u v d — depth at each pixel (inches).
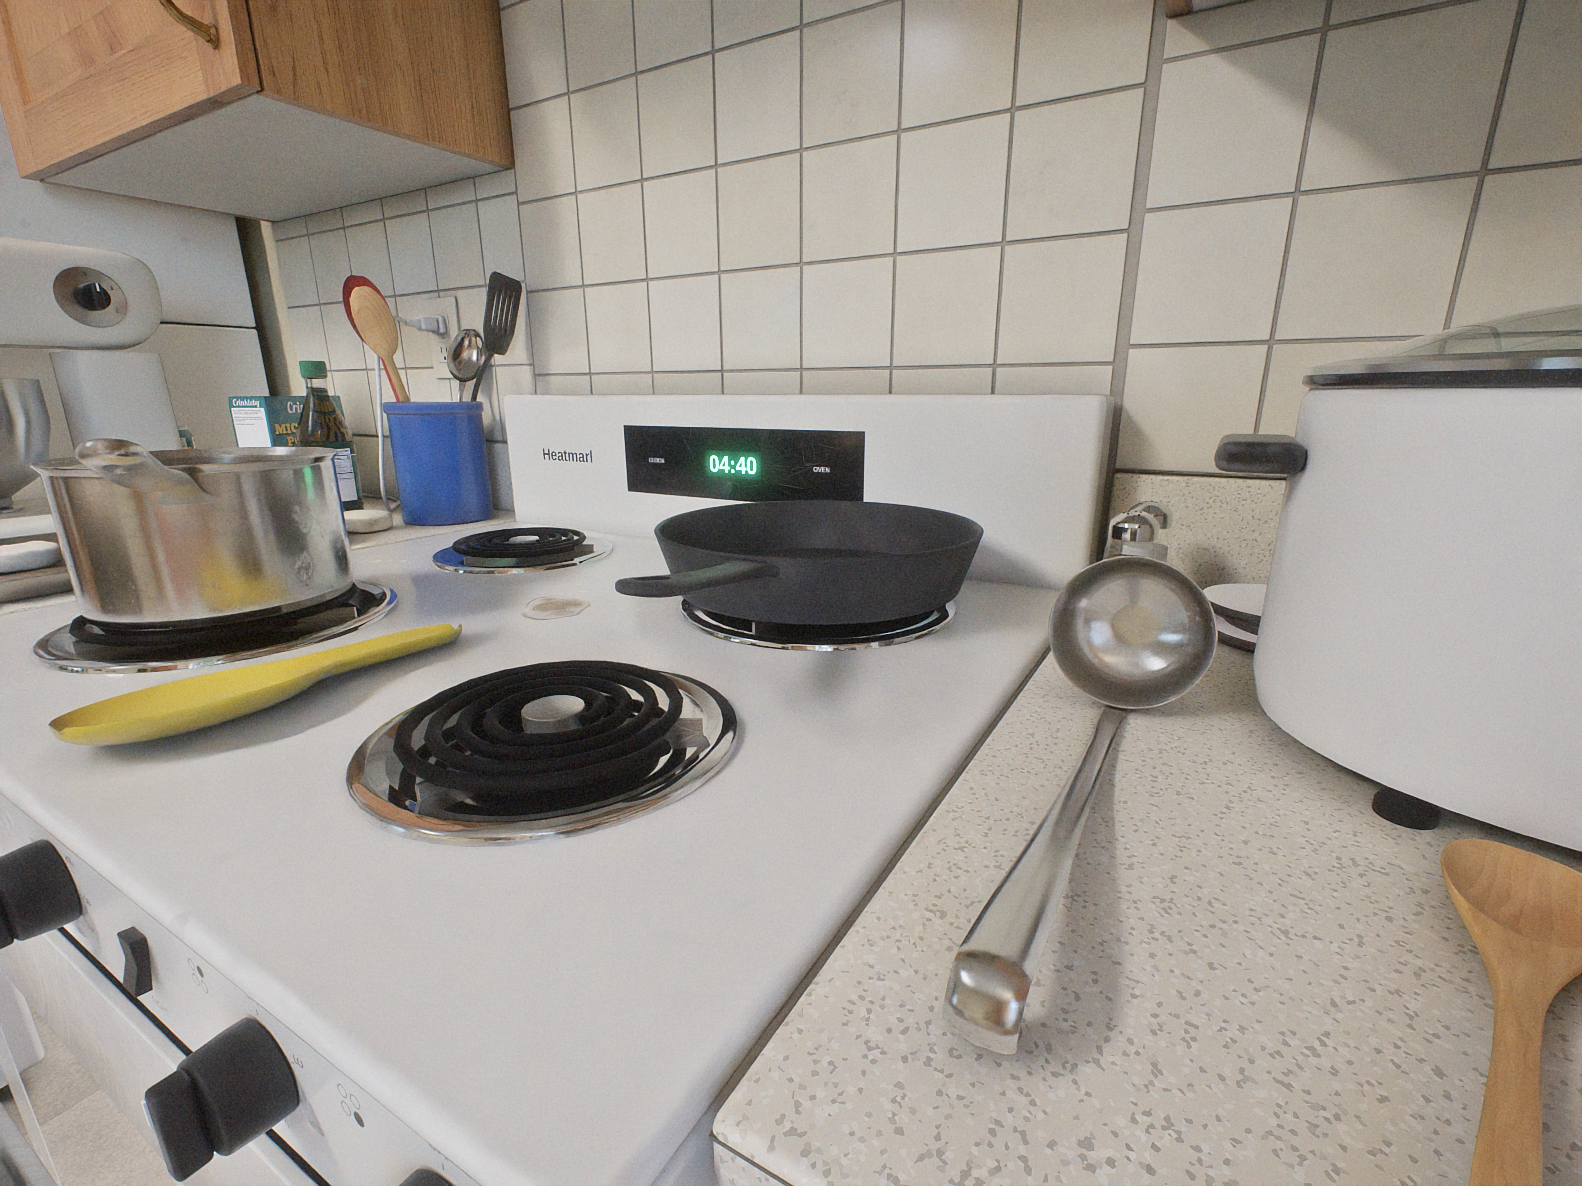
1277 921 9.75
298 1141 10.64
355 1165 9.63
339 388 50.02
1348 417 12.12
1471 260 20.51
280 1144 11.44
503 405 38.52
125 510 18.53
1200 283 23.83
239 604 20.06
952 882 10.54
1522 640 10.21
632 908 10.04
